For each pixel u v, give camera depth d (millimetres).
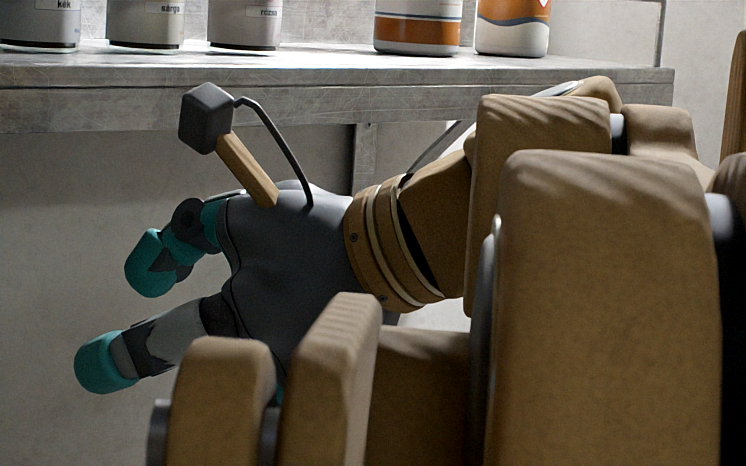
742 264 226
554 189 231
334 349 189
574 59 1211
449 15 1090
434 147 1183
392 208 695
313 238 708
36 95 773
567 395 209
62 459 1088
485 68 1022
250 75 874
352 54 1059
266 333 701
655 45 1175
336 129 1231
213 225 776
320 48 1109
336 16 1192
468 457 228
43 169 1037
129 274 795
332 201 722
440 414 239
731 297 222
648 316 213
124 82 811
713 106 1291
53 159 1041
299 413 180
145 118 825
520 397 209
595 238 222
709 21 1288
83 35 1027
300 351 189
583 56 1374
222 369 180
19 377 1050
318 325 207
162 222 1118
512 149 552
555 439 208
